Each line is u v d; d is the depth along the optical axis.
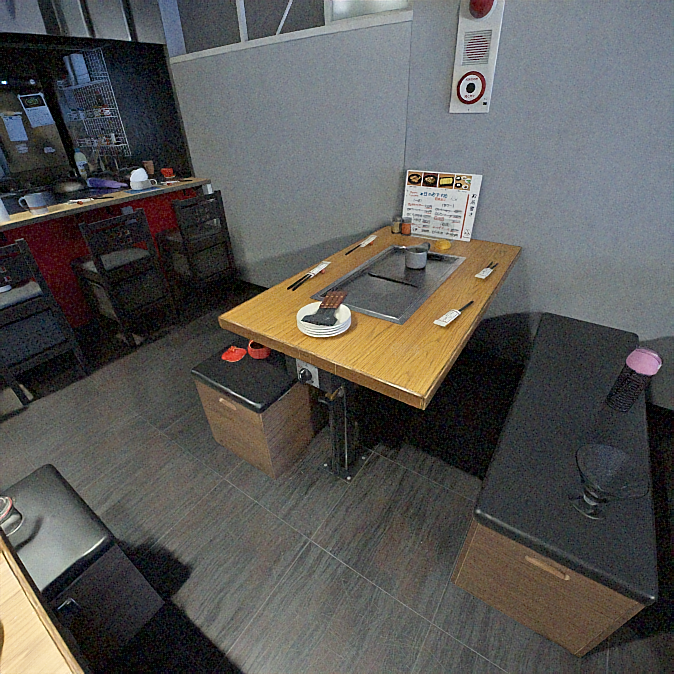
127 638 0.945
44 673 0.392
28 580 0.489
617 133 1.234
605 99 1.208
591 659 0.889
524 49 1.268
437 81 1.480
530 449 0.978
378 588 1.066
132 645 0.949
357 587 1.071
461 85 1.423
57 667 0.397
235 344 1.476
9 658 0.403
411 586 1.068
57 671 0.394
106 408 1.773
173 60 2.225
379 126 1.712
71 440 1.597
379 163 1.804
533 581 0.849
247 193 2.433
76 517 0.843
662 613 0.963
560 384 1.201
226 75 2.062
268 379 1.275
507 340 1.871
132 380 1.960
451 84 1.457
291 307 1.162
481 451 1.489
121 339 2.329
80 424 1.682
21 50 3.531
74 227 2.116
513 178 1.498
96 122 3.357
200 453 1.523
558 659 0.895
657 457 1.419
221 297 2.816
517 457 0.959
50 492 0.901
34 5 1.622
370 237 1.672
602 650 0.904
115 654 0.923
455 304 1.147
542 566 0.812
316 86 1.790
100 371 2.038
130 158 3.315
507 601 0.951
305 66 1.770
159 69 2.562
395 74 1.558
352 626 0.984
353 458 1.444
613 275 1.455
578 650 0.880
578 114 1.272
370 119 1.720
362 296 1.245
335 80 1.721
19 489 0.908
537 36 1.228
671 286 1.355
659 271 1.356
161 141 2.940
